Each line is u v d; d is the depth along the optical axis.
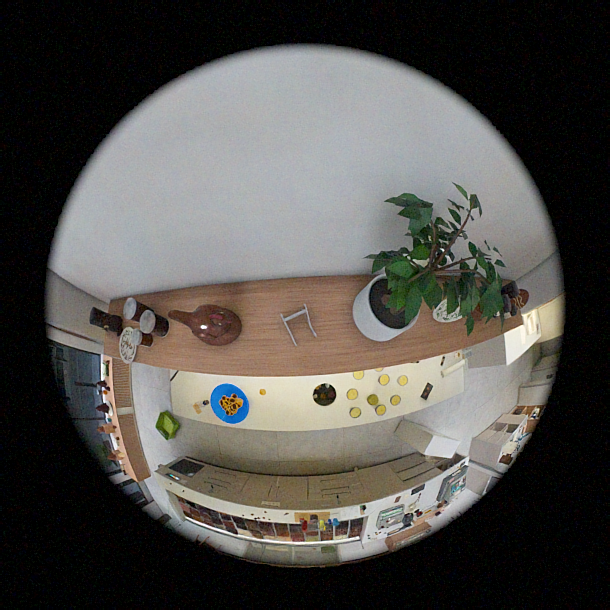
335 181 0.257
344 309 0.568
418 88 0.057
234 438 1.932
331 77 0.077
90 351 1.401
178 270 0.483
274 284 0.598
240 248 0.428
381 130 0.151
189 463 1.530
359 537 0.701
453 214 0.201
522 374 1.802
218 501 0.917
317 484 1.451
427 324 0.544
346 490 1.255
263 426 1.235
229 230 0.358
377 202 0.299
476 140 0.090
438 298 0.265
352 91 0.096
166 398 2.065
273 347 0.535
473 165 0.145
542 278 0.351
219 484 1.241
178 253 0.402
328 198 0.296
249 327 0.555
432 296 0.249
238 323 0.537
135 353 0.520
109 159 0.076
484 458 1.023
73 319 0.361
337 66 0.057
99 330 0.599
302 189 0.274
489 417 1.693
